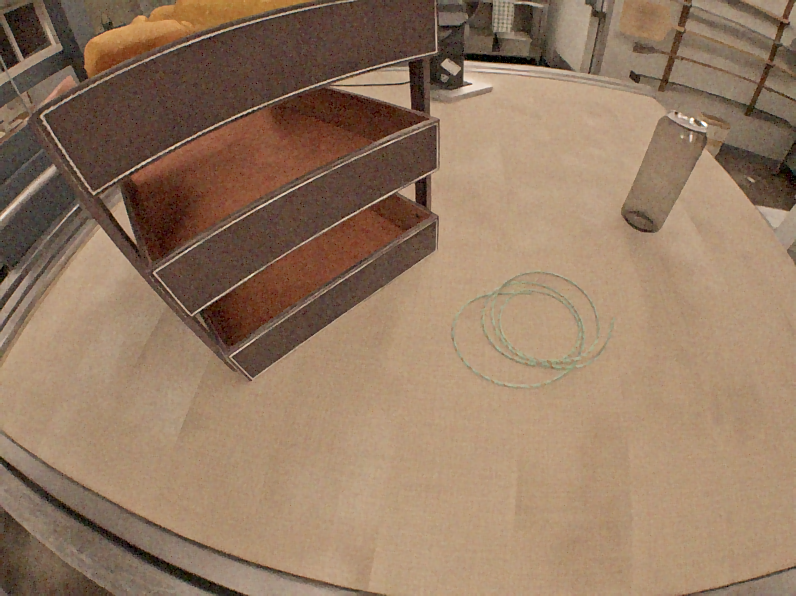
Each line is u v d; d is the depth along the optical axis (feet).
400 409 0.984
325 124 1.299
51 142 0.347
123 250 0.592
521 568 0.684
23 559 2.519
